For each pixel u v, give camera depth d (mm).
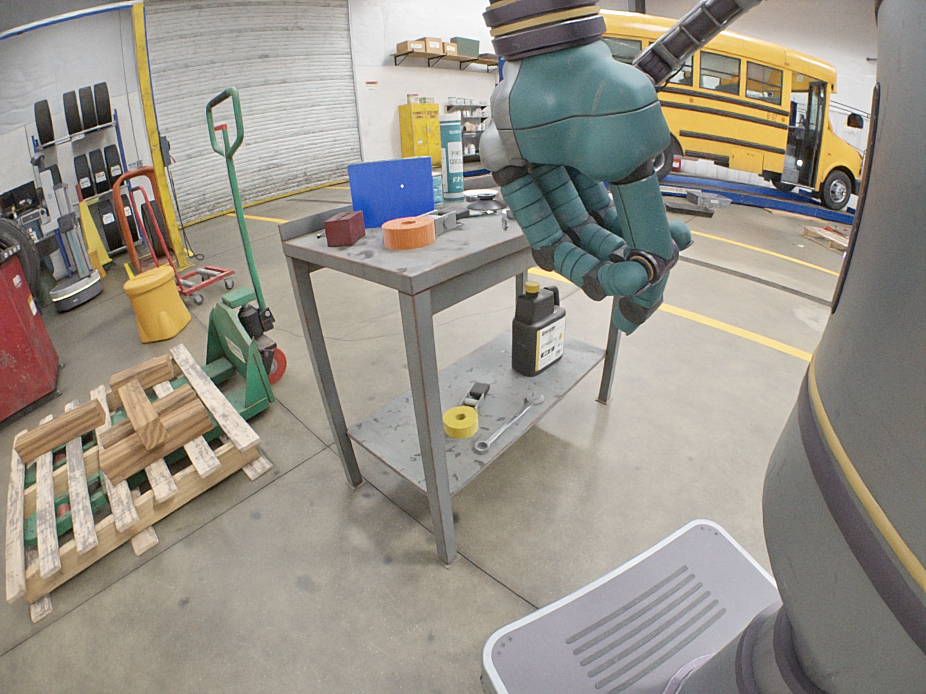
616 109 216
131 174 3284
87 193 4153
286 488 1200
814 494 164
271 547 1011
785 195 6718
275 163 6942
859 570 119
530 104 231
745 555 621
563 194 335
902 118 92
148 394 1676
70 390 1740
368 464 1288
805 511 169
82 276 3042
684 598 574
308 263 864
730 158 5172
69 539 935
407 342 641
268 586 906
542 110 232
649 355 1760
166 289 2105
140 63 2422
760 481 1090
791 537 177
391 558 993
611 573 641
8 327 1344
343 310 2323
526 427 1086
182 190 5794
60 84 3495
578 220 344
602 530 1028
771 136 4827
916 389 100
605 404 1484
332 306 2385
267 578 926
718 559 626
